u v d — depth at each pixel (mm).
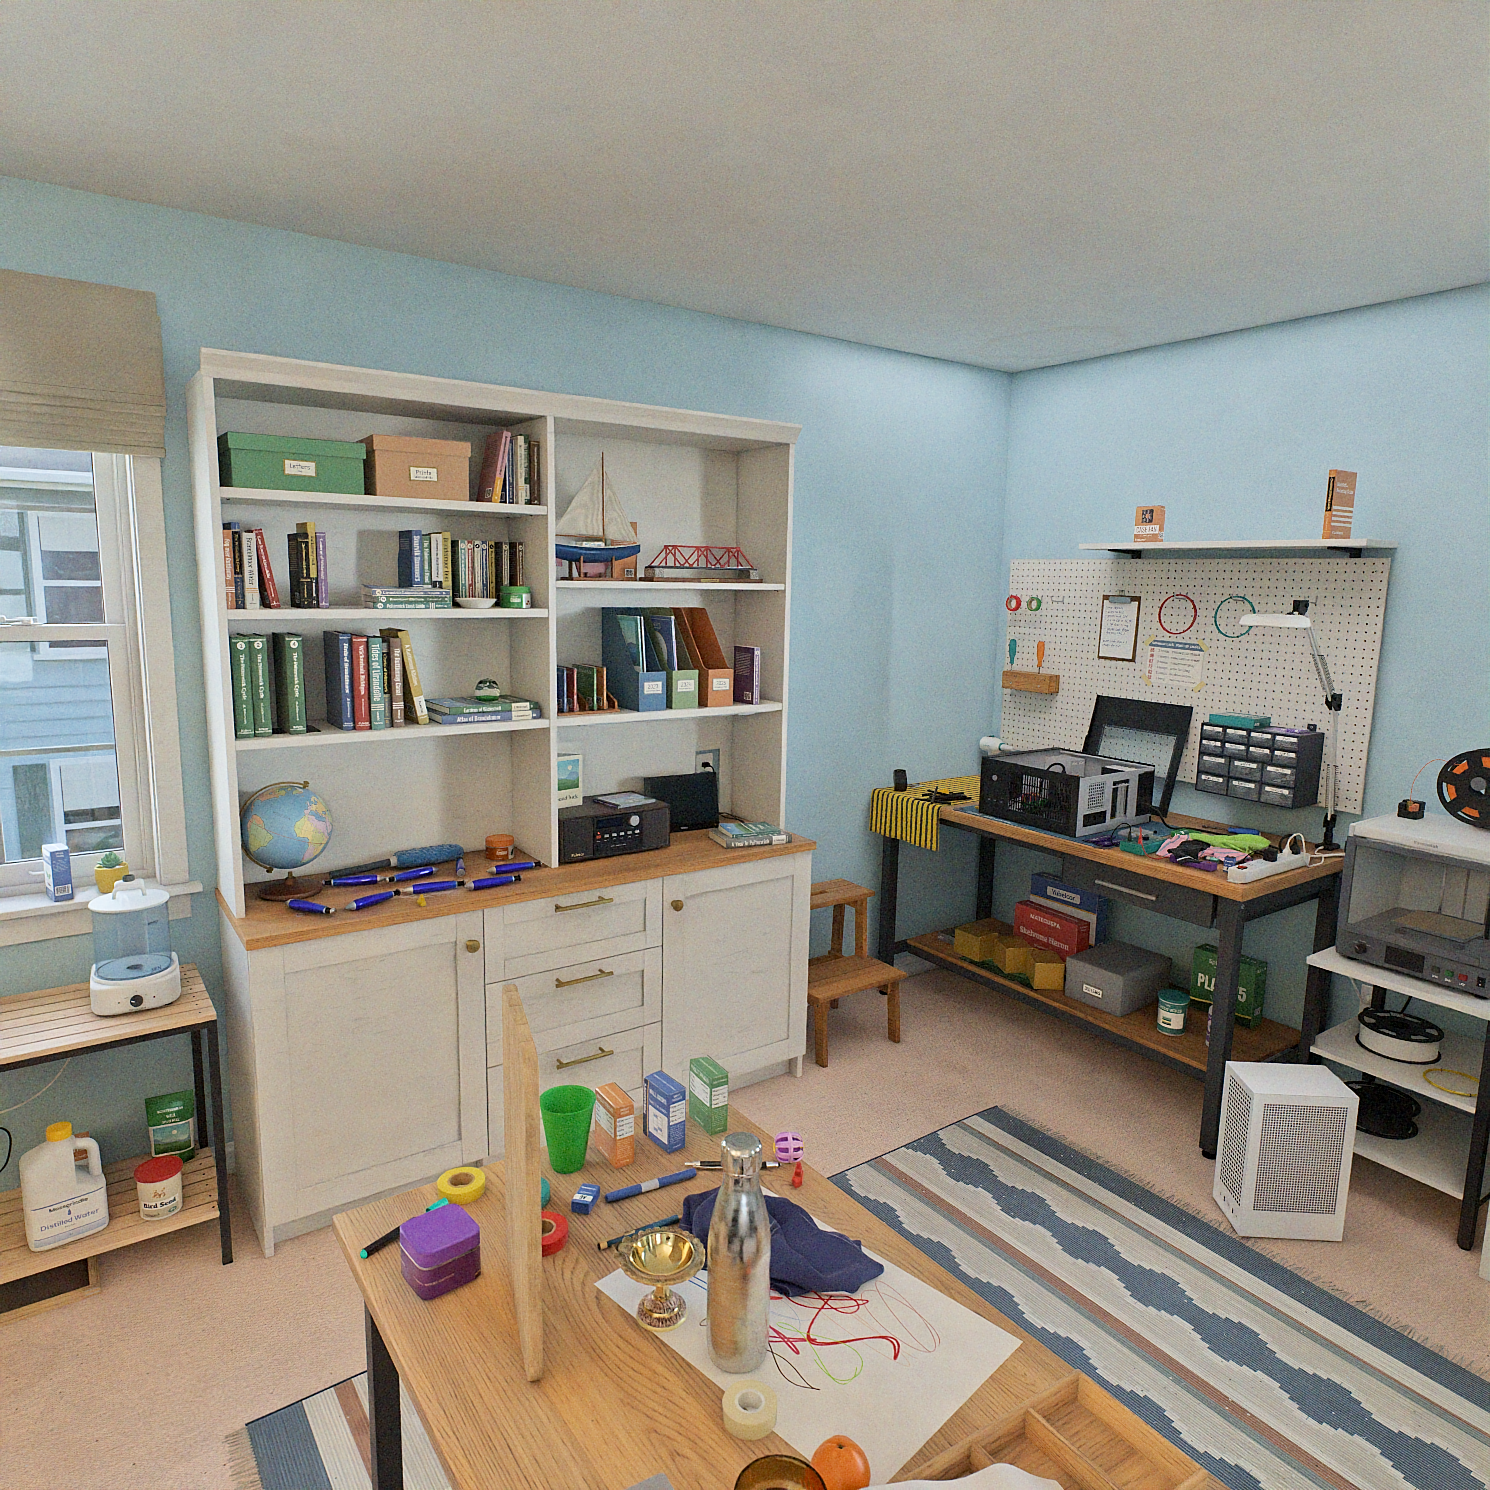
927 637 3967
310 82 1732
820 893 3645
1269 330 3205
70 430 2275
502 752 2985
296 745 2392
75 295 2231
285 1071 2336
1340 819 3139
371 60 1653
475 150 1999
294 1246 2431
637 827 2962
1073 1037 3628
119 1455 1852
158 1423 1923
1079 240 2456
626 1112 1481
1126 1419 1020
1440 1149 2693
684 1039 2999
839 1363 1127
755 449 3230
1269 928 3348
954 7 1467
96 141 1991
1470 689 2829
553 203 2278
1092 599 3783
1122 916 3806
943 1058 3450
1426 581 2898
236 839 2341
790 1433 1033
